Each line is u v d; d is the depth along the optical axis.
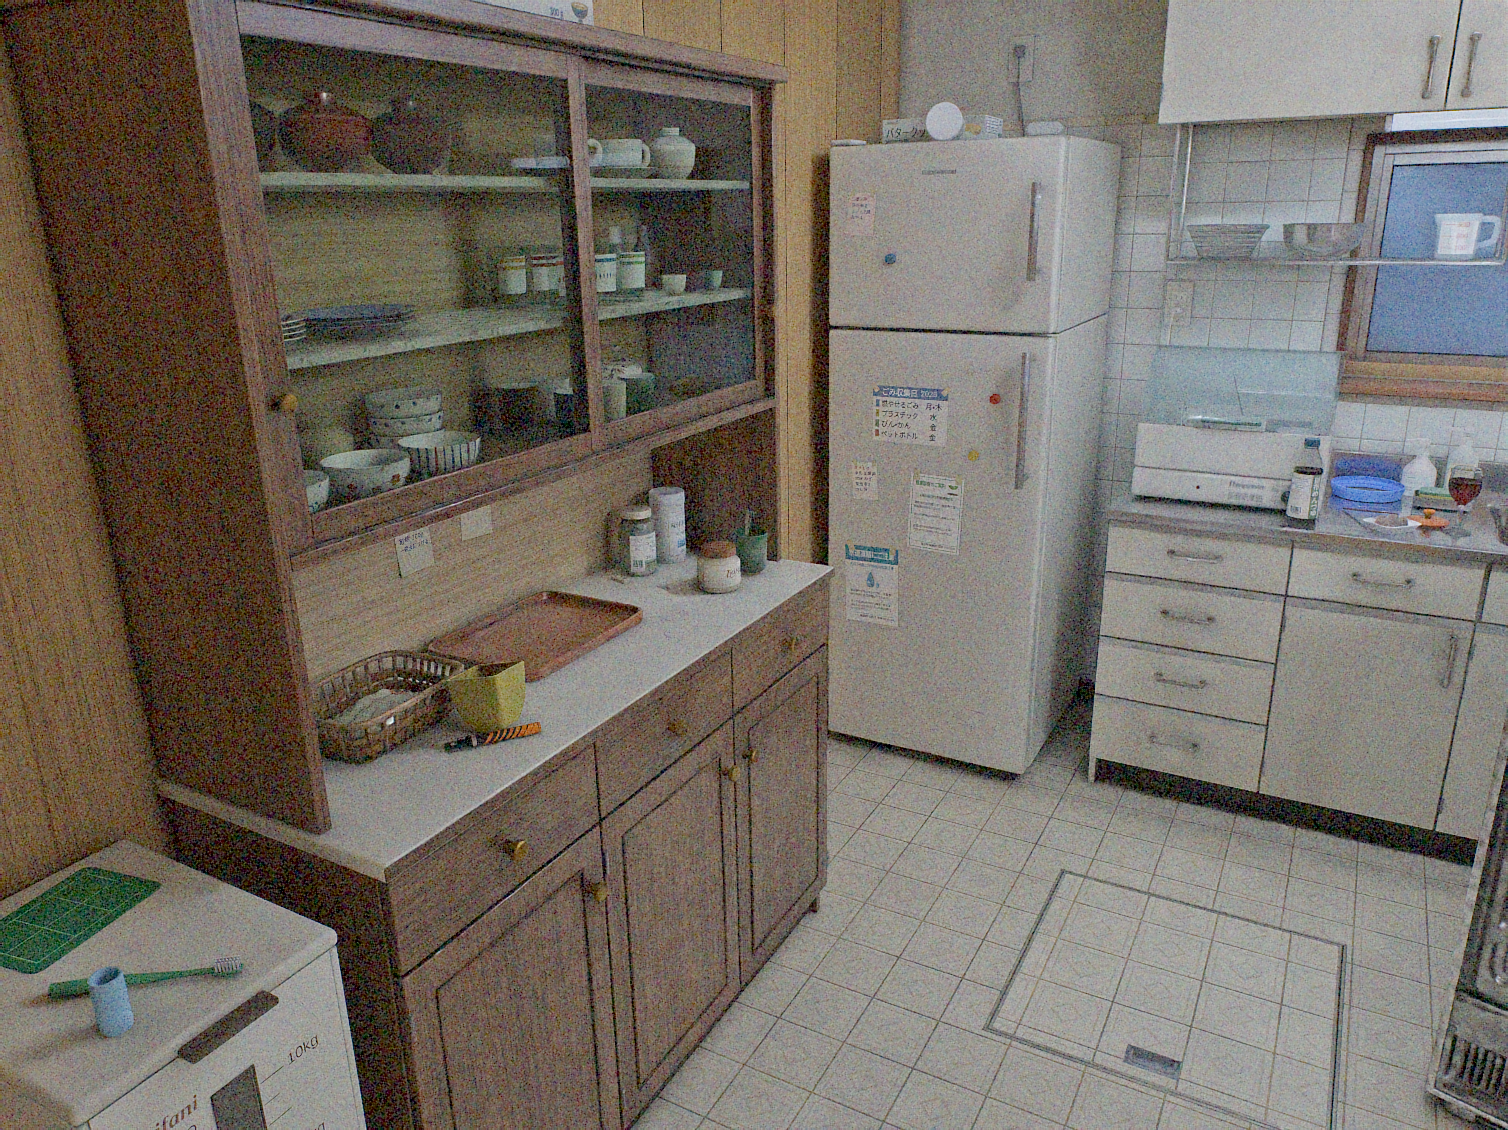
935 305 2.889
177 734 1.477
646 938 1.896
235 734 1.406
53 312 1.328
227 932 1.274
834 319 3.043
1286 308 3.082
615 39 1.637
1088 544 3.526
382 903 1.355
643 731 1.796
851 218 2.935
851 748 3.423
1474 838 2.700
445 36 1.384
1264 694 2.855
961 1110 2.047
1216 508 2.898
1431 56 2.444
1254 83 2.655
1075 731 3.502
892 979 2.398
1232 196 3.070
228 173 1.145
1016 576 2.990
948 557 3.074
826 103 3.029
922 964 2.443
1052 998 2.329
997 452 2.918
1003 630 3.053
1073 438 3.131
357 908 1.378
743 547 2.288
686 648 1.940
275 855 1.440
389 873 1.316
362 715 1.619
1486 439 2.933
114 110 1.180
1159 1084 2.096
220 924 1.288
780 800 2.309
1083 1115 2.029
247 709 1.376
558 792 1.613
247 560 1.288
